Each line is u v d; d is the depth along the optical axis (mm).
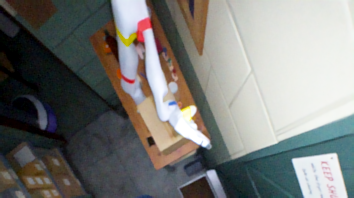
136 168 2064
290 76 293
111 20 984
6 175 1317
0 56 1734
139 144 1983
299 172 496
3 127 1407
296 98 302
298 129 331
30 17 811
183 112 462
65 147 2108
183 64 900
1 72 1739
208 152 1394
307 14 224
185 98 1042
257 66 360
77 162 2140
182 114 468
